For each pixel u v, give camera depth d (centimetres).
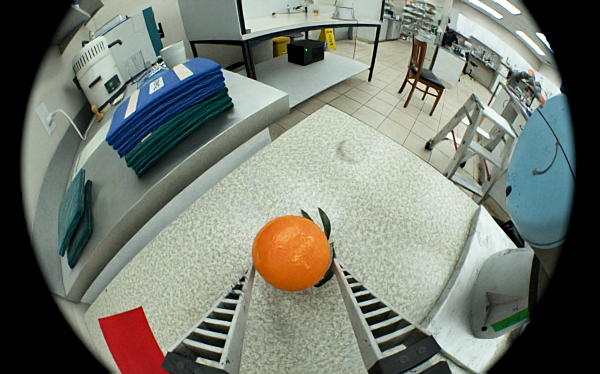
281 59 216.3
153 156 18.3
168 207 20.2
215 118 24.0
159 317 10.2
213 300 12.9
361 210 18.9
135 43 49.3
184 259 15.4
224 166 25.4
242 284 10.2
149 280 12.9
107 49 30.5
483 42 218.8
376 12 140.3
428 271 13.4
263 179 21.9
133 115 13.9
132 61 54.6
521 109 49.4
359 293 8.8
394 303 12.0
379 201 19.4
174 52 38.3
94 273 9.6
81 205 10.8
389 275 14.0
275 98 26.2
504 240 10.8
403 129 154.1
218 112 23.7
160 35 61.2
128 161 15.3
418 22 383.8
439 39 207.1
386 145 24.8
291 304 13.1
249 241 17.2
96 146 24.0
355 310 7.4
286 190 20.9
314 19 104.1
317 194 20.4
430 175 21.1
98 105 38.4
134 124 14.6
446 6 144.5
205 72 18.0
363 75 230.4
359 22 121.0
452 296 9.5
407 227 17.0
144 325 8.6
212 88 20.4
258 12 160.6
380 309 6.9
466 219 16.1
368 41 379.8
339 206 19.3
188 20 97.2
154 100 15.2
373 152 24.0
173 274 14.1
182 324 10.4
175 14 115.4
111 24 32.3
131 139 14.9
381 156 23.5
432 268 13.5
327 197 20.1
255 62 221.4
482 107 55.0
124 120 13.3
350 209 19.0
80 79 23.3
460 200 18.0
